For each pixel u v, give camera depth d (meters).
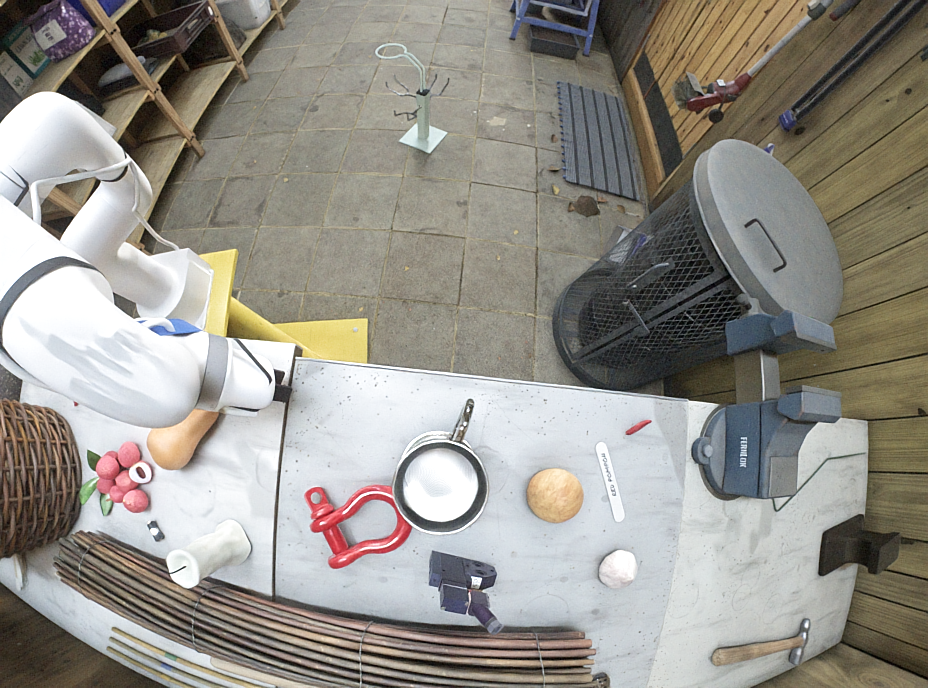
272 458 0.393
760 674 0.379
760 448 0.351
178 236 1.416
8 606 0.259
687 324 0.824
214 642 0.266
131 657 0.316
